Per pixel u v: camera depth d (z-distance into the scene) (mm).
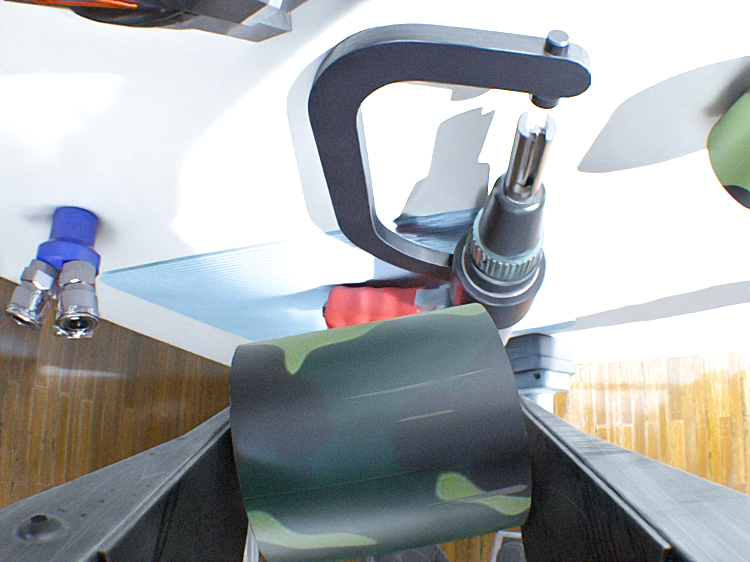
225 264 426
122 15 82
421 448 98
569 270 433
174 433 715
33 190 313
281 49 208
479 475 98
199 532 87
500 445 98
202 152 279
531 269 310
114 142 267
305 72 221
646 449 733
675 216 335
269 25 102
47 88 222
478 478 98
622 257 404
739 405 708
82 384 567
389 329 113
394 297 432
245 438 98
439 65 192
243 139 268
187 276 454
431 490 98
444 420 99
